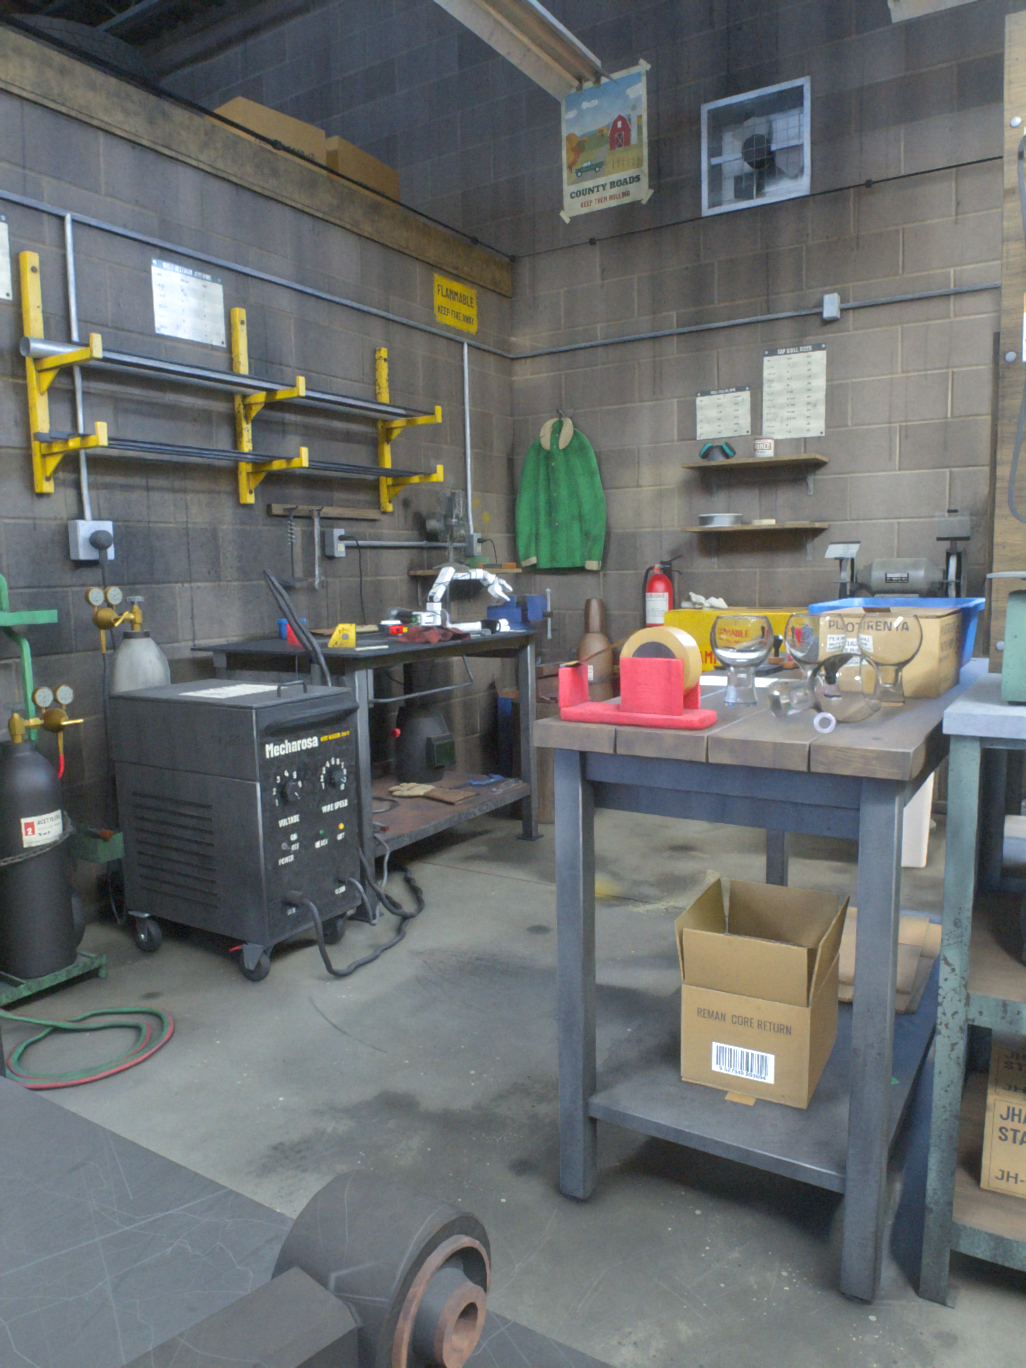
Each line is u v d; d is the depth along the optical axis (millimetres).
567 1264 1500
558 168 4697
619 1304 1413
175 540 3239
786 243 4168
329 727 2654
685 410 4512
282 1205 1656
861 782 1303
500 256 4932
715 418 4437
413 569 4363
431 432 4423
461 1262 309
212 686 2840
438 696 4578
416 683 4148
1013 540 1648
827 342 4132
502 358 4895
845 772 1272
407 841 3194
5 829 2414
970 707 1308
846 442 4144
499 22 3393
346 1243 292
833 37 3952
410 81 5087
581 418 4803
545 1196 1670
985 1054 1772
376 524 4127
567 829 1561
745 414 4361
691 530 4331
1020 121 1556
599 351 4709
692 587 4604
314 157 3875
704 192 4324
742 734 1366
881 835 1296
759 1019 1585
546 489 4877
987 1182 1435
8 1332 327
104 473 2993
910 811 3390
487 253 4704
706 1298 1419
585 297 4709
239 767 2471
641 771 1492
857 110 3943
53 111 2768
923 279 3897
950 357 3882
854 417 4113
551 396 4877
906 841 3411
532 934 2888
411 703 4140
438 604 3520
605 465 4766
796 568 4331
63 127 2796
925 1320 1358
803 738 1324
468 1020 2343
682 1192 1670
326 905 2680
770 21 4078
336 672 3961
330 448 3859
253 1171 1754
